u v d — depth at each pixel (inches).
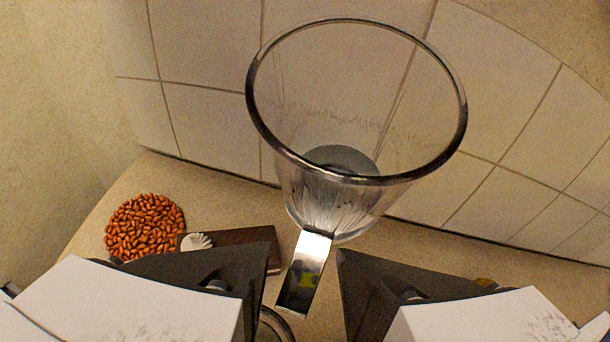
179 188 14.18
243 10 7.94
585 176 7.36
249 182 15.09
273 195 14.59
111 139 17.71
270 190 14.83
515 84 6.64
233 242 10.53
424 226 14.63
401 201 13.08
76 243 10.42
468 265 12.08
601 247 9.72
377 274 2.54
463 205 11.88
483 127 8.45
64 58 12.05
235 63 9.78
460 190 11.22
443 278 2.31
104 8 8.49
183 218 12.80
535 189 9.37
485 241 14.02
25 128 13.66
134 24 9.09
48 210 18.06
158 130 14.44
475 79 7.25
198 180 14.77
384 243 12.96
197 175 15.04
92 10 8.94
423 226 14.65
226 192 14.38
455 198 11.72
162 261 2.15
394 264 3.01
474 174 10.24
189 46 9.58
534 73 5.97
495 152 9.00
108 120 15.88
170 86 11.55
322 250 3.26
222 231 10.84
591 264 11.89
